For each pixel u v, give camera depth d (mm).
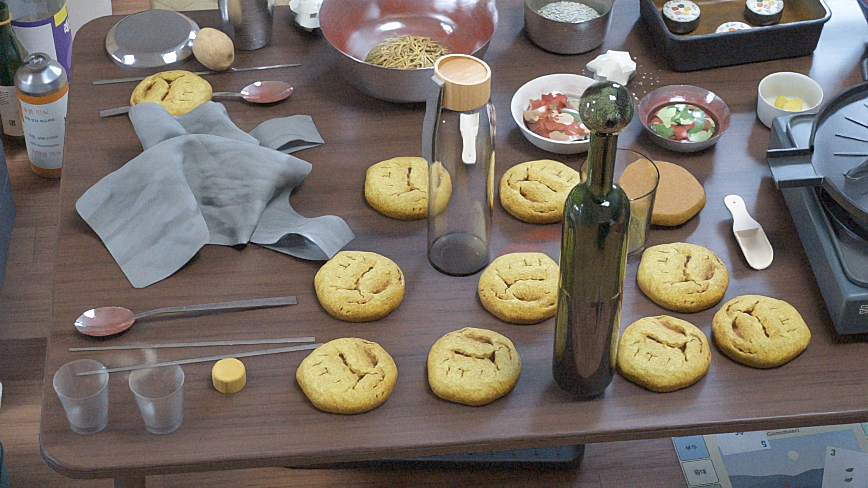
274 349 1690
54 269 1774
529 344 1699
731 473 2003
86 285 1756
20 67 2292
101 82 1992
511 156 1903
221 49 1978
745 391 1655
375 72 1902
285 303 1734
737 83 1998
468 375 1641
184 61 2019
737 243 1804
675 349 1668
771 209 1842
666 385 1645
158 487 1988
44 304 2201
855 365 1680
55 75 2281
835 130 1762
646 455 2025
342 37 2018
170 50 2012
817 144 1749
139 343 1698
